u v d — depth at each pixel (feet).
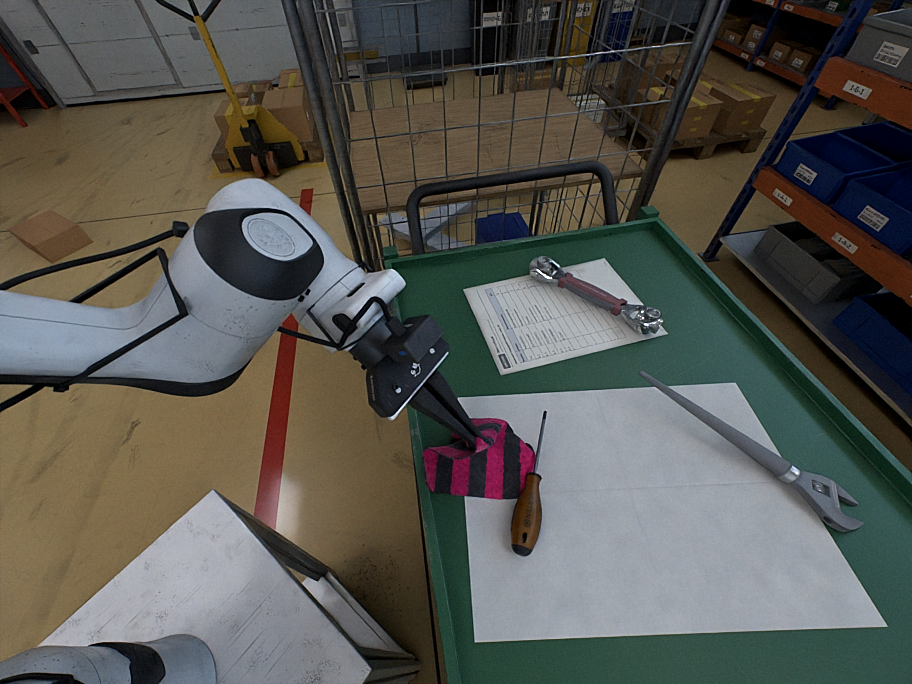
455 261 2.619
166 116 12.581
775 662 1.267
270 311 0.995
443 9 13.263
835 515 1.487
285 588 1.880
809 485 1.554
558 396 1.922
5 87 13.132
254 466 4.949
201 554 1.993
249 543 2.015
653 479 1.647
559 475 1.676
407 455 4.945
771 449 1.706
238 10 12.202
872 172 4.779
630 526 1.537
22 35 11.943
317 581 3.675
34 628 3.980
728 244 6.515
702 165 9.110
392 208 3.092
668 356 2.045
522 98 4.347
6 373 0.819
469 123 3.997
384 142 3.810
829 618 1.332
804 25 11.966
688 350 2.063
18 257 8.045
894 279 4.382
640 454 1.718
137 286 7.296
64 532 4.555
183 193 9.416
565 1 4.012
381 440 5.092
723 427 1.675
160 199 9.283
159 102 13.411
